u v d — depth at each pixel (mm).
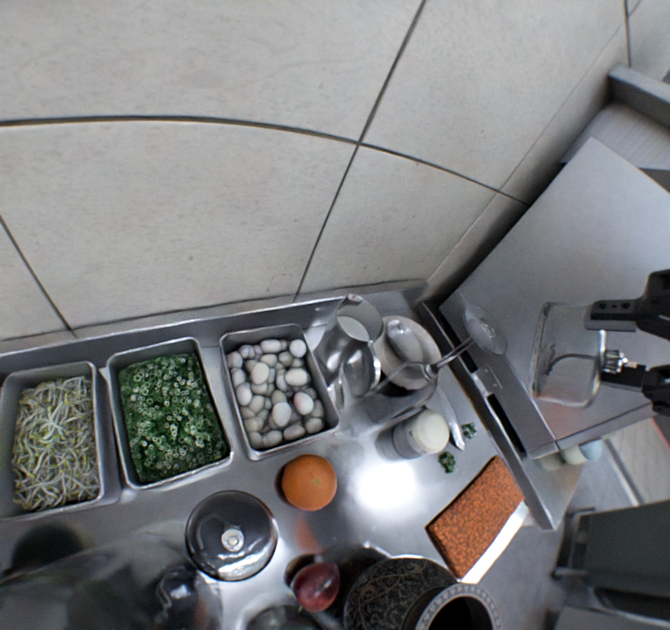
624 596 712
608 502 1440
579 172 294
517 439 460
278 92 157
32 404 191
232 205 224
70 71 88
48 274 175
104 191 155
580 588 947
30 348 195
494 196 385
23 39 65
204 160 178
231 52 122
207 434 250
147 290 254
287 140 194
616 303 127
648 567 624
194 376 288
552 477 427
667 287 96
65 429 190
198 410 265
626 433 2169
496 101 221
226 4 97
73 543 160
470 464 372
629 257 259
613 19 150
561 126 286
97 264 198
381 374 425
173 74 118
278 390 319
